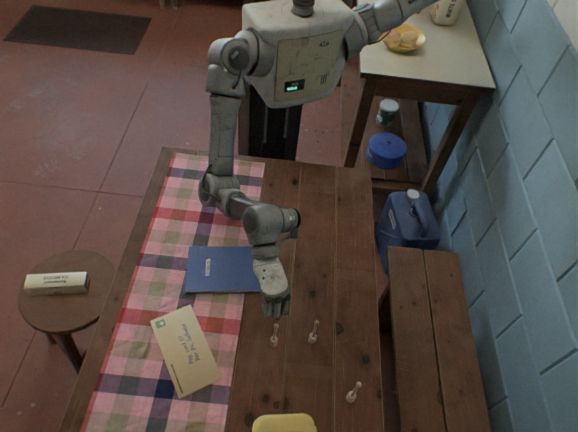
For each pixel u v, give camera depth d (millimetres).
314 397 1107
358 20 1393
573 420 1177
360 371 1156
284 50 1315
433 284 1691
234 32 3468
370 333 1223
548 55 1486
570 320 1232
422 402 1419
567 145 1332
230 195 1281
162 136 2698
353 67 2964
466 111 1930
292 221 1100
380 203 2520
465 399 1437
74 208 2318
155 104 2872
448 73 1830
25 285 1490
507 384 1513
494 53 1896
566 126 1347
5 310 1954
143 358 1127
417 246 2023
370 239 1418
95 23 3365
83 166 2499
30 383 1780
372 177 2361
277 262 1068
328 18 1321
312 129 2854
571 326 1233
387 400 1859
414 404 1413
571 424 1183
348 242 1404
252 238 1054
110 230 2254
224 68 1261
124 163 2539
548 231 1378
